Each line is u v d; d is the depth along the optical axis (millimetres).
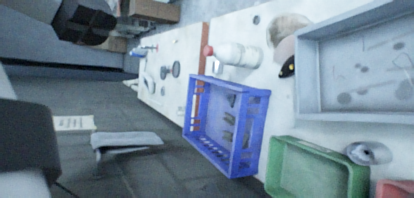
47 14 90
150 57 1868
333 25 467
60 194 624
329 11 543
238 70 839
